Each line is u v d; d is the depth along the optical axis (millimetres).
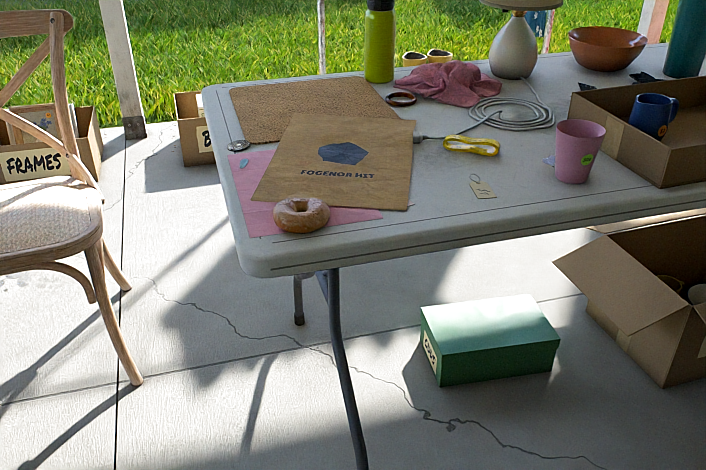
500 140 1261
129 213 2472
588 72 1606
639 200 1068
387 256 981
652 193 1081
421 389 1704
